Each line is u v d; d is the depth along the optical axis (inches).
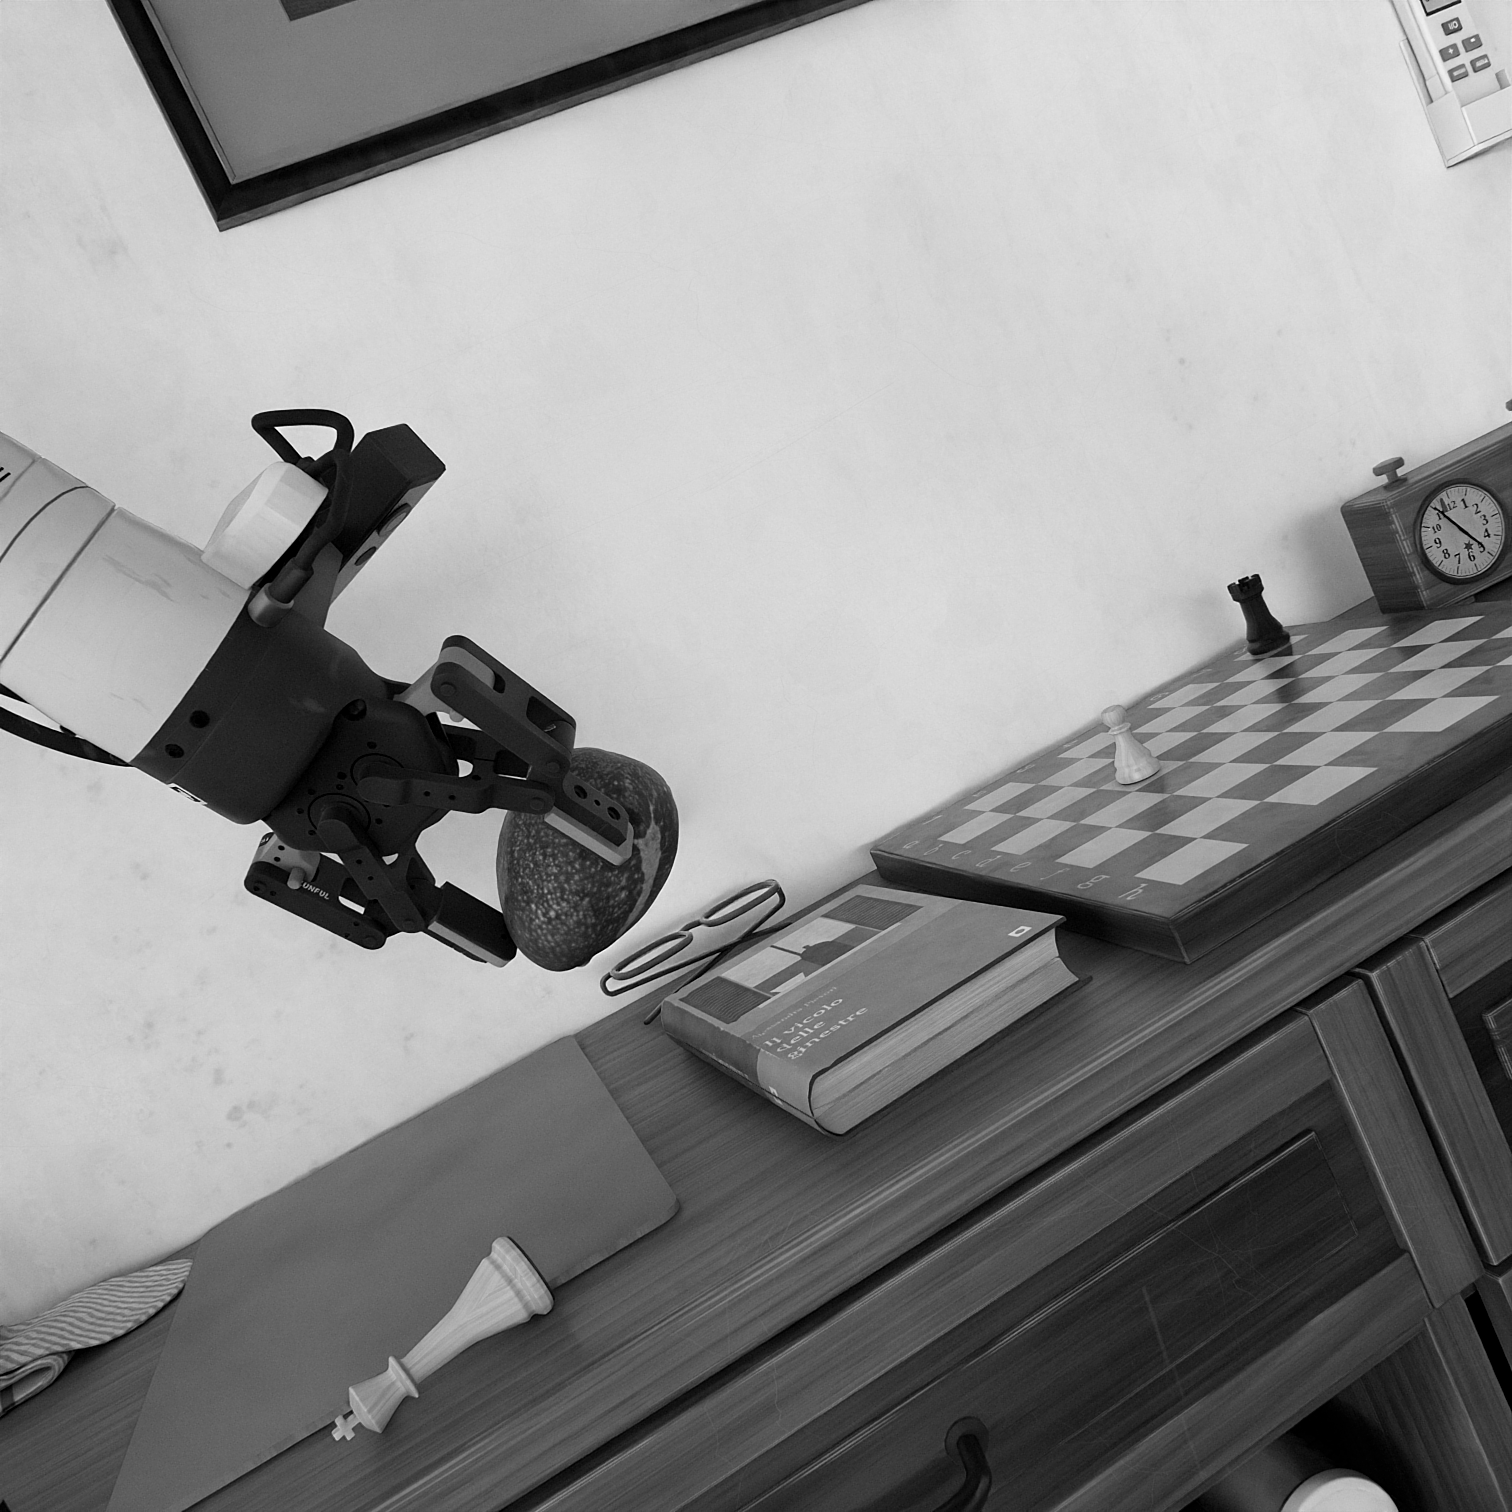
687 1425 18.86
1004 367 38.62
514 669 34.71
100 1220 31.93
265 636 17.87
